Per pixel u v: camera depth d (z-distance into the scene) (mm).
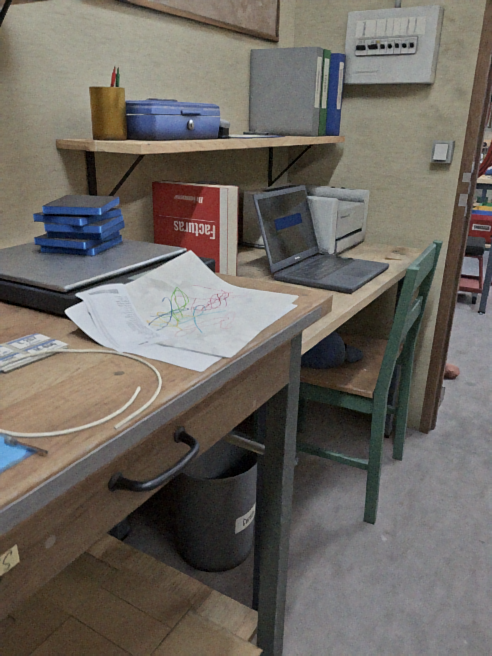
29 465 448
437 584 1486
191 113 1254
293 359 920
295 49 1700
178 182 1450
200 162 1682
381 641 1319
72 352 664
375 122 1950
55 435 491
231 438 1099
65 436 490
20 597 493
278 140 1559
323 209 1729
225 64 1689
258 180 2002
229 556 1496
